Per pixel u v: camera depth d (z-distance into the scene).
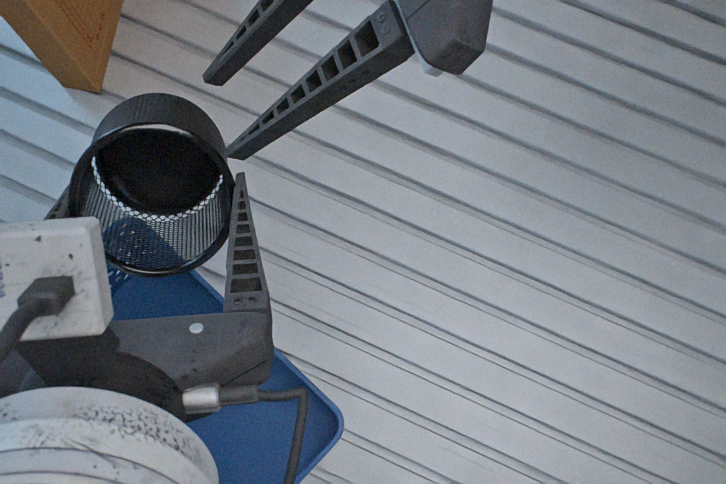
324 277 0.822
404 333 0.800
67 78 0.834
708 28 0.859
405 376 0.792
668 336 0.795
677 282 0.804
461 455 0.775
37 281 0.252
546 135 0.839
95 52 0.831
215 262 0.819
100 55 0.844
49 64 0.806
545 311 0.802
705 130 0.836
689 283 0.804
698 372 0.786
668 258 0.810
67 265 0.256
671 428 0.776
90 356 0.277
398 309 0.806
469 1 0.336
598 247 0.813
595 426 0.778
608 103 0.844
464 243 0.817
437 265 0.814
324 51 0.864
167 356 0.321
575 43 0.868
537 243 0.817
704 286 0.803
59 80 0.843
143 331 0.334
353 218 0.825
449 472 0.772
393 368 0.794
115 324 0.338
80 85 0.847
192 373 0.316
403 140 0.854
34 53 0.785
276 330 0.804
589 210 0.821
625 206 0.821
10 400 0.260
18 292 0.257
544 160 0.833
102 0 0.828
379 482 0.772
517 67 0.855
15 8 0.700
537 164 0.833
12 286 0.256
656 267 0.808
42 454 0.236
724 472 0.767
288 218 0.839
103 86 0.861
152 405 0.270
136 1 0.881
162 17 0.876
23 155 0.848
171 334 0.332
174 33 0.872
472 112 0.846
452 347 0.797
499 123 0.843
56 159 0.859
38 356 0.274
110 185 0.526
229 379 0.329
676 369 0.787
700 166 0.828
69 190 0.428
